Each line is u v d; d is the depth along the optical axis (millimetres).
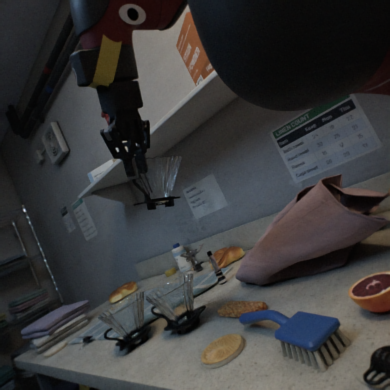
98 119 1629
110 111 487
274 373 367
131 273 1781
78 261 2243
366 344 342
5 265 2205
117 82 474
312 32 149
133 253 1715
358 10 147
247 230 1122
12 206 2713
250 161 1065
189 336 597
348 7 145
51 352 962
